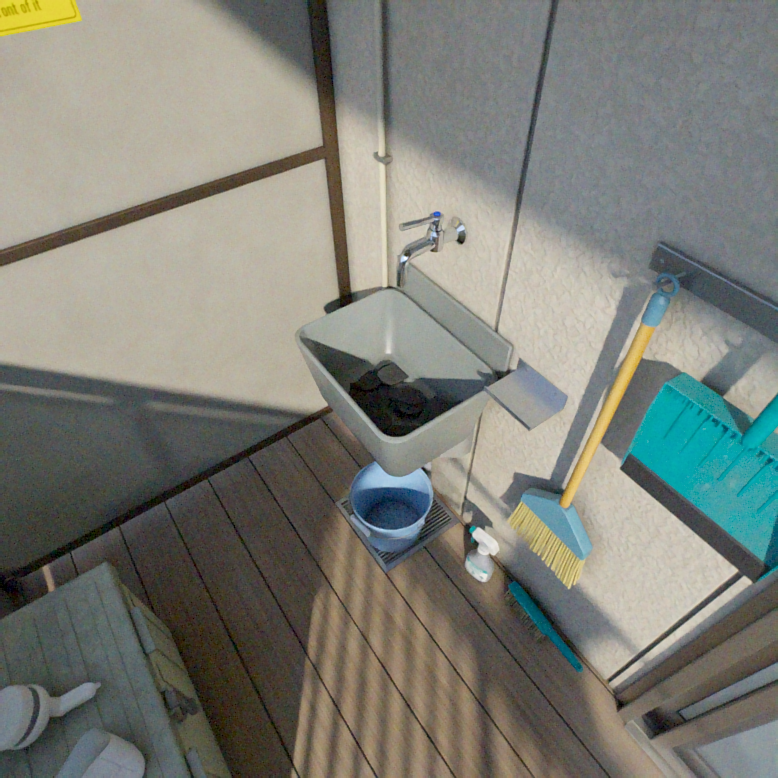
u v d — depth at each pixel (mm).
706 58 573
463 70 867
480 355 1190
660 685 1149
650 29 606
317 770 1309
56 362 1243
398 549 1651
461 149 956
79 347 1254
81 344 1252
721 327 700
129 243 1171
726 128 588
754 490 713
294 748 1340
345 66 1135
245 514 1773
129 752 913
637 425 906
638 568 1084
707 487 767
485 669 1451
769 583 824
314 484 1843
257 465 1899
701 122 607
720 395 747
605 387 928
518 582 1606
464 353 1217
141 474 1630
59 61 906
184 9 963
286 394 1793
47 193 1019
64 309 1177
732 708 995
